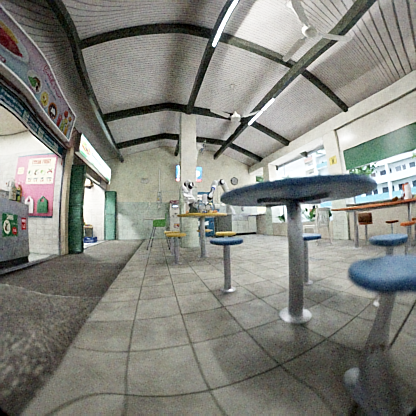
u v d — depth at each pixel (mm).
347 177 512
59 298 1017
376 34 1579
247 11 1841
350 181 518
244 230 7289
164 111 4652
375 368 256
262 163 7078
